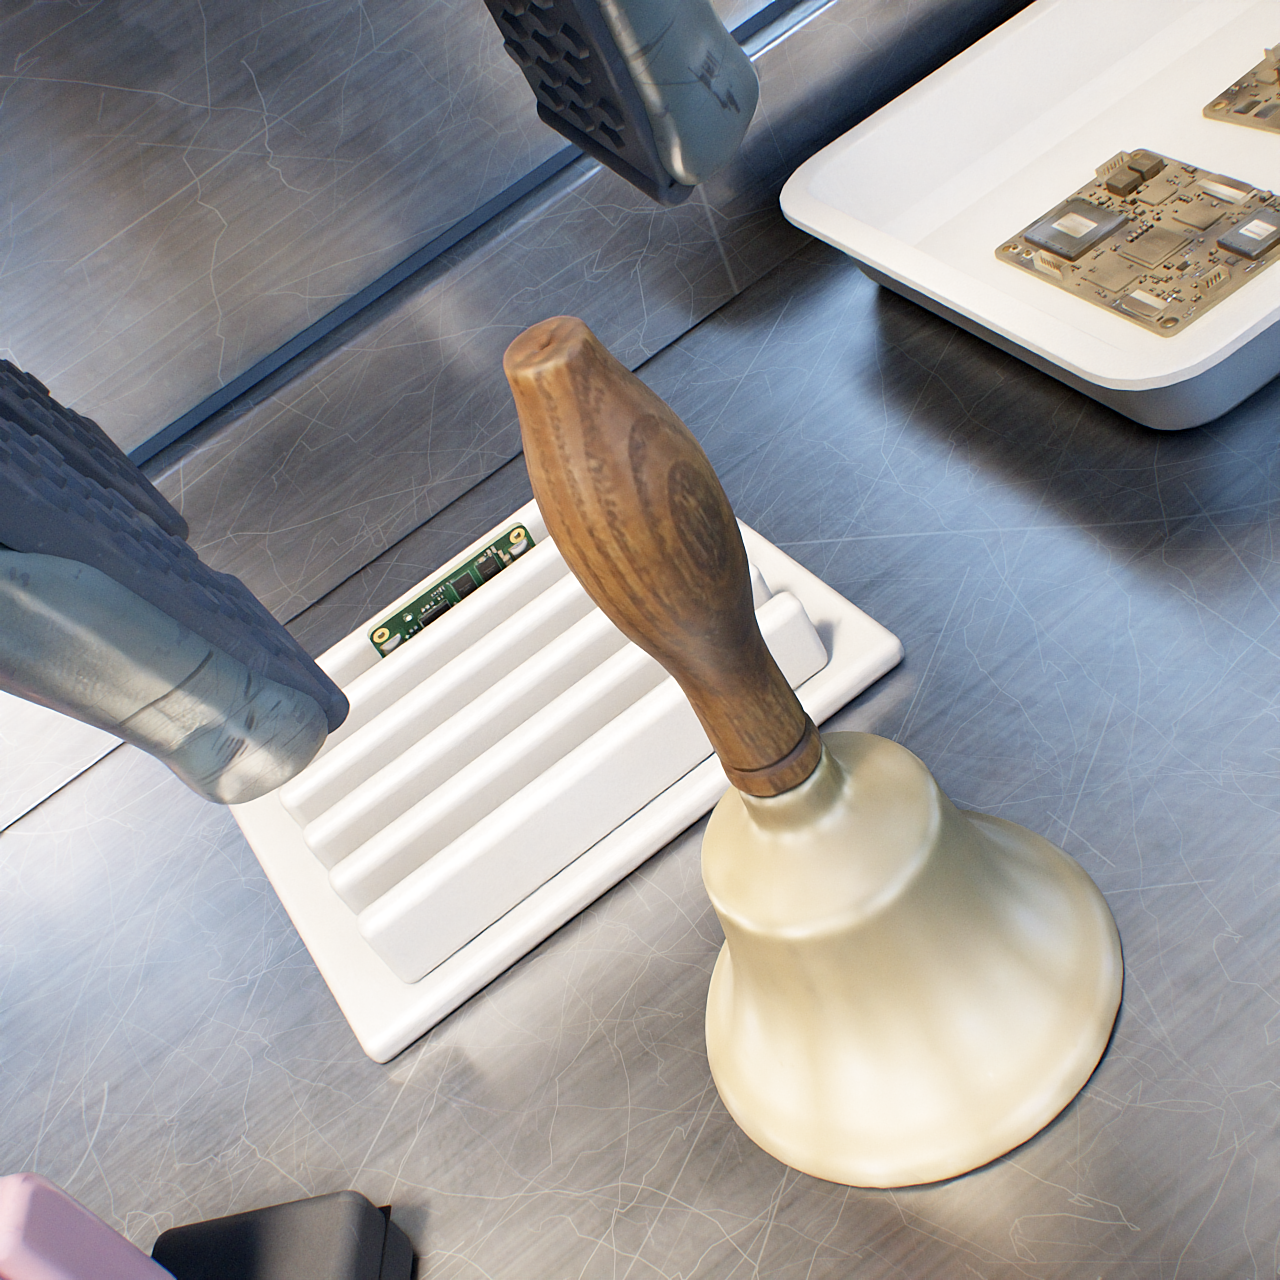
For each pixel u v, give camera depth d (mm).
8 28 417
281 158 462
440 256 492
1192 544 382
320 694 135
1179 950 314
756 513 455
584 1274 318
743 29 520
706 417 495
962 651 389
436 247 505
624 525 239
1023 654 380
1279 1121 284
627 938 371
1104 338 439
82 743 495
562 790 369
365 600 502
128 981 428
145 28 431
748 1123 321
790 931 286
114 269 454
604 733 373
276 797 442
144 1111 395
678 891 374
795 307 516
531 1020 366
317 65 456
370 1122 365
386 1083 370
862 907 283
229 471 480
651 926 370
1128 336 435
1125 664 366
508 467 520
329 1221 319
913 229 508
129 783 488
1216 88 497
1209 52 512
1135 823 337
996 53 504
